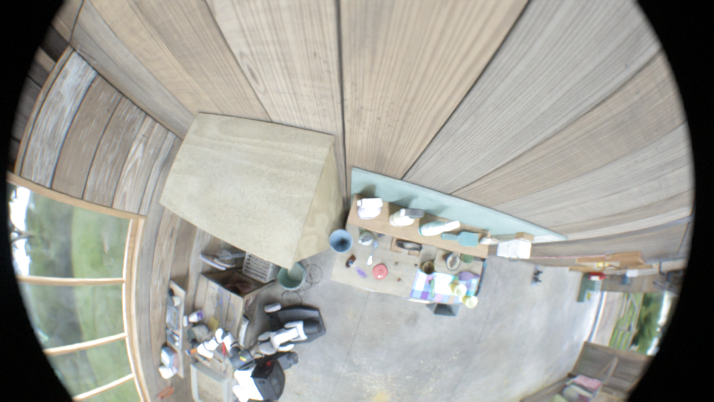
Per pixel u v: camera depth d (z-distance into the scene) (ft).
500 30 0.377
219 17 0.548
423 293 4.148
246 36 0.688
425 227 2.544
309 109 1.273
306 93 1.103
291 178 1.452
